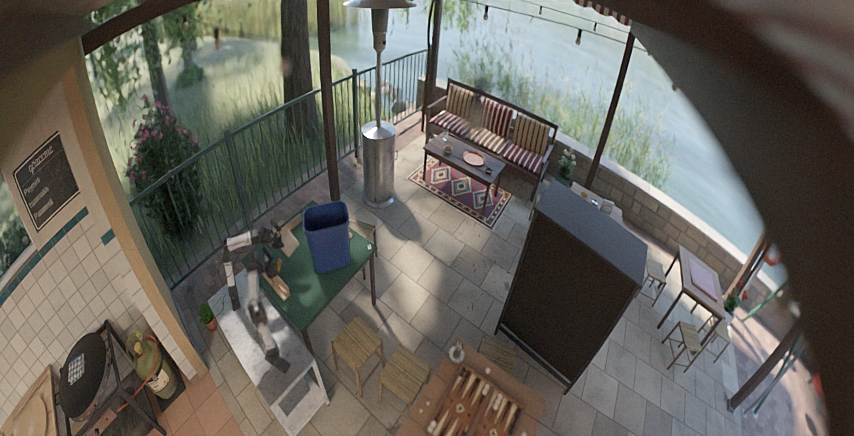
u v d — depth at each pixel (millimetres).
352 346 2253
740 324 2905
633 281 1646
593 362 2659
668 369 2543
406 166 4657
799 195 117
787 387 1996
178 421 1859
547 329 2344
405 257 3424
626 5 801
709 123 364
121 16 1099
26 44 124
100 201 1096
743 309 3103
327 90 3060
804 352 81
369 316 2875
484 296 3150
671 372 2523
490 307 3061
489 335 2840
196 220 3398
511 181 4658
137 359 1671
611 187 4311
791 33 165
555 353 2366
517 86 487
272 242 2030
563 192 2205
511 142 4786
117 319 1714
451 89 4999
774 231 152
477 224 3903
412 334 2790
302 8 4166
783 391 1982
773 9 173
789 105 193
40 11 203
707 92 388
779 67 189
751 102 222
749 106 227
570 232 1894
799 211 115
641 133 382
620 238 1906
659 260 3744
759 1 191
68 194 1126
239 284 2151
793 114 130
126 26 1162
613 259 1755
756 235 184
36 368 896
